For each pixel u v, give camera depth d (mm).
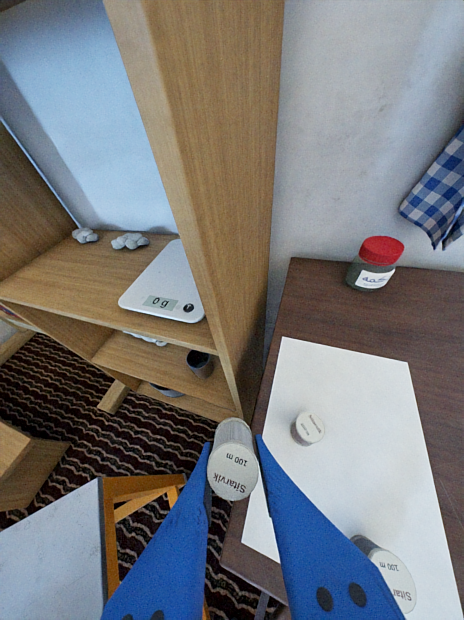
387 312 318
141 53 77
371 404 239
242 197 202
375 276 318
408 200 302
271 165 302
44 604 268
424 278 353
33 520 325
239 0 125
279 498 87
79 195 530
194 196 118
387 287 351
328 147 300
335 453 214
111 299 377
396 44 219
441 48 212
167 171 108
